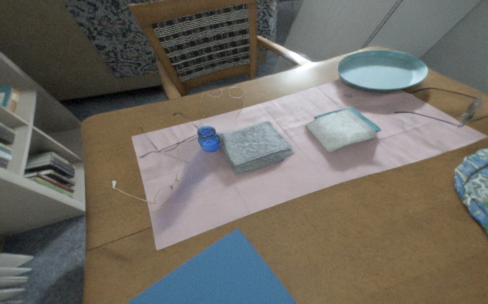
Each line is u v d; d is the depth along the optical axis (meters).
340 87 0.747
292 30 1.556
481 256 0.434
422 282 0.409
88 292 0.414
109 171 0.570
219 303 0.386
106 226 0.482
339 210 0.486
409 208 0.487
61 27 1.367
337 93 0.732
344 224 0.467
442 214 0.479
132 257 0.443
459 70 1.604
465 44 1.544
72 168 1.395
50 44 1.423
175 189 0.529
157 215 0.491
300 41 1.506
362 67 0.798
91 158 0.597
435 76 0.755
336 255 0.432
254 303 0.384
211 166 0.568
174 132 0.649
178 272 0.415
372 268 0.420
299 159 0.573
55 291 1.071
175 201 0.510
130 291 0.410
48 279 1.101
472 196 0.496
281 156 0.571
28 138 1.101
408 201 0.496
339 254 0.433
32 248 1.188
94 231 0.477
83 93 1.714
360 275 0.413
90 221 0.491
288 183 0.529
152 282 0.416
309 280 0.409
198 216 0.485
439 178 0.529
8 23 1.314
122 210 0.503
